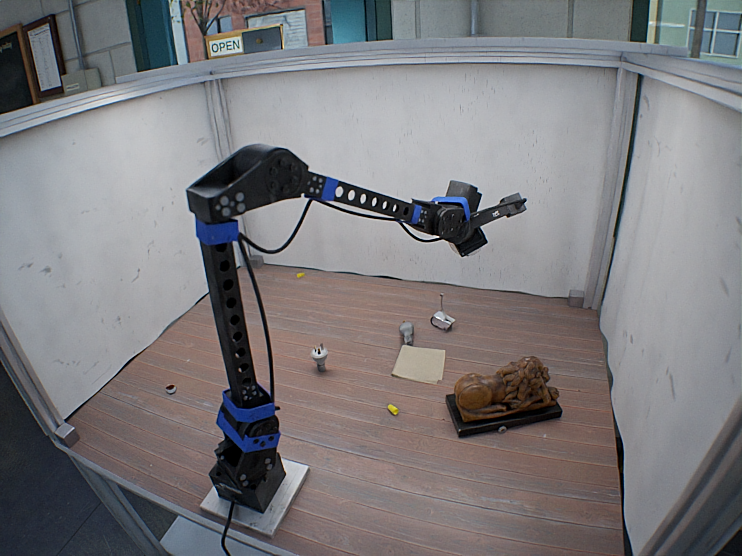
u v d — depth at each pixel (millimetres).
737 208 409
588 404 857
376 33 1166
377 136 1180
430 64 1038
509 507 675
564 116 986
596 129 974
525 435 806
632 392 743
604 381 910
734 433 299
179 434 856
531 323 1122
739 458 281
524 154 1071
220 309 556
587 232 1102
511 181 1115
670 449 511
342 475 760
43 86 1643
